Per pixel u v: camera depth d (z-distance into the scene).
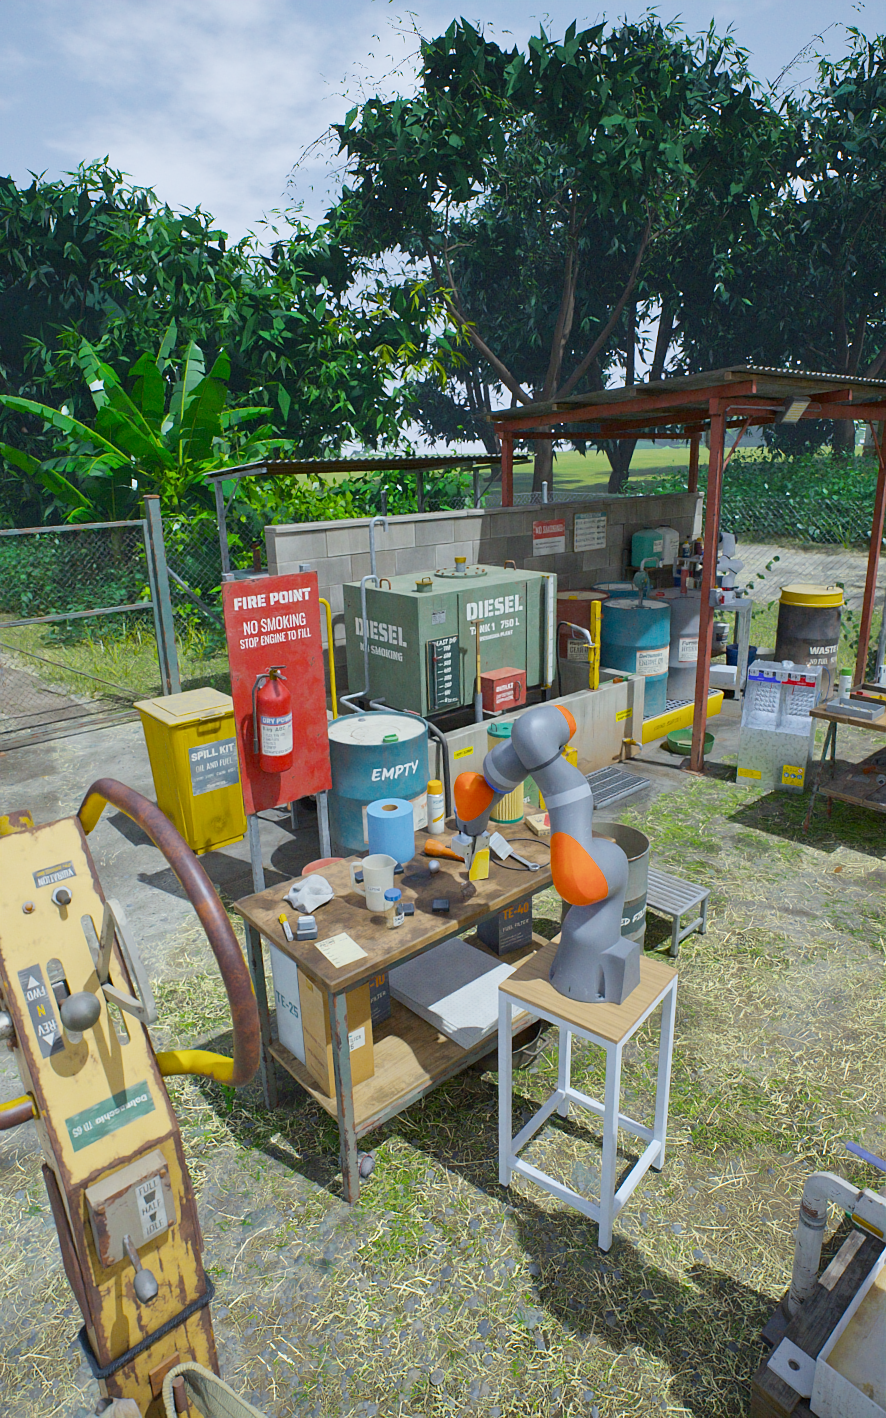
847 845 4.767
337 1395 2.016
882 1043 3.168
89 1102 0.974
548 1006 2.272
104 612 6.967
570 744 5.697
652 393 5.582
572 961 2.301
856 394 6.912
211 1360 1.112
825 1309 2.061
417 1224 2.466
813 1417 1.851
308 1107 2.930
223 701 4.824
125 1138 0.982
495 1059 3.044
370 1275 2.313
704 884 4.385
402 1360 2.088
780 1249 2.358
